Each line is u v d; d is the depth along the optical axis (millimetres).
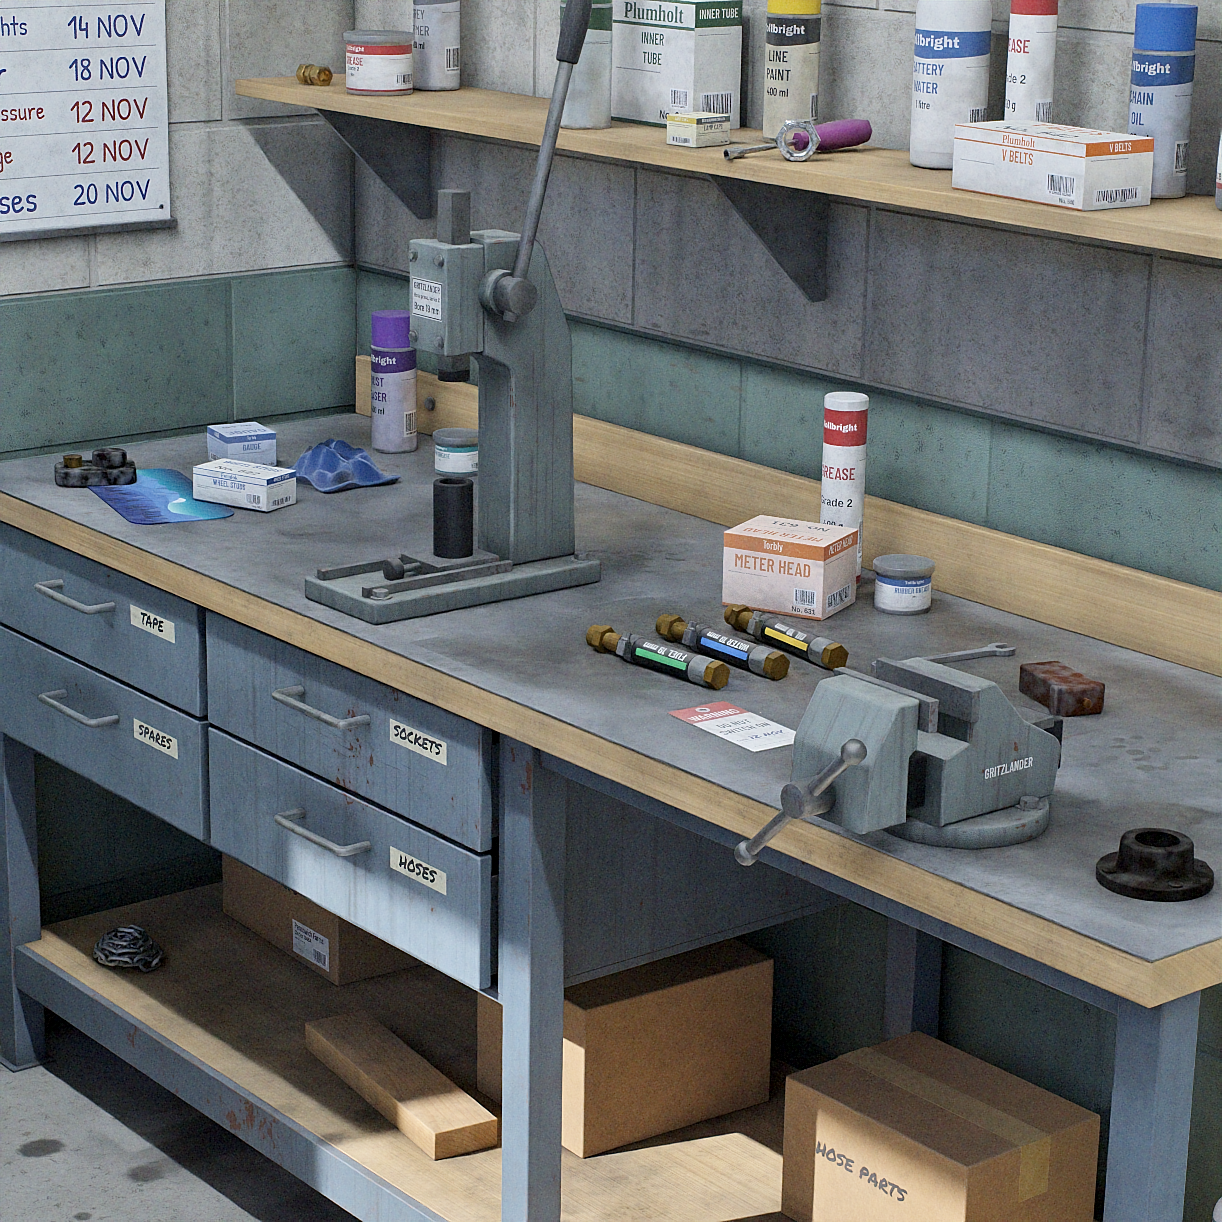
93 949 4191
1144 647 3251
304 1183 3915
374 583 3382
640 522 3804
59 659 3889
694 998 3621
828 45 3527
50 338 4114
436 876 3246
